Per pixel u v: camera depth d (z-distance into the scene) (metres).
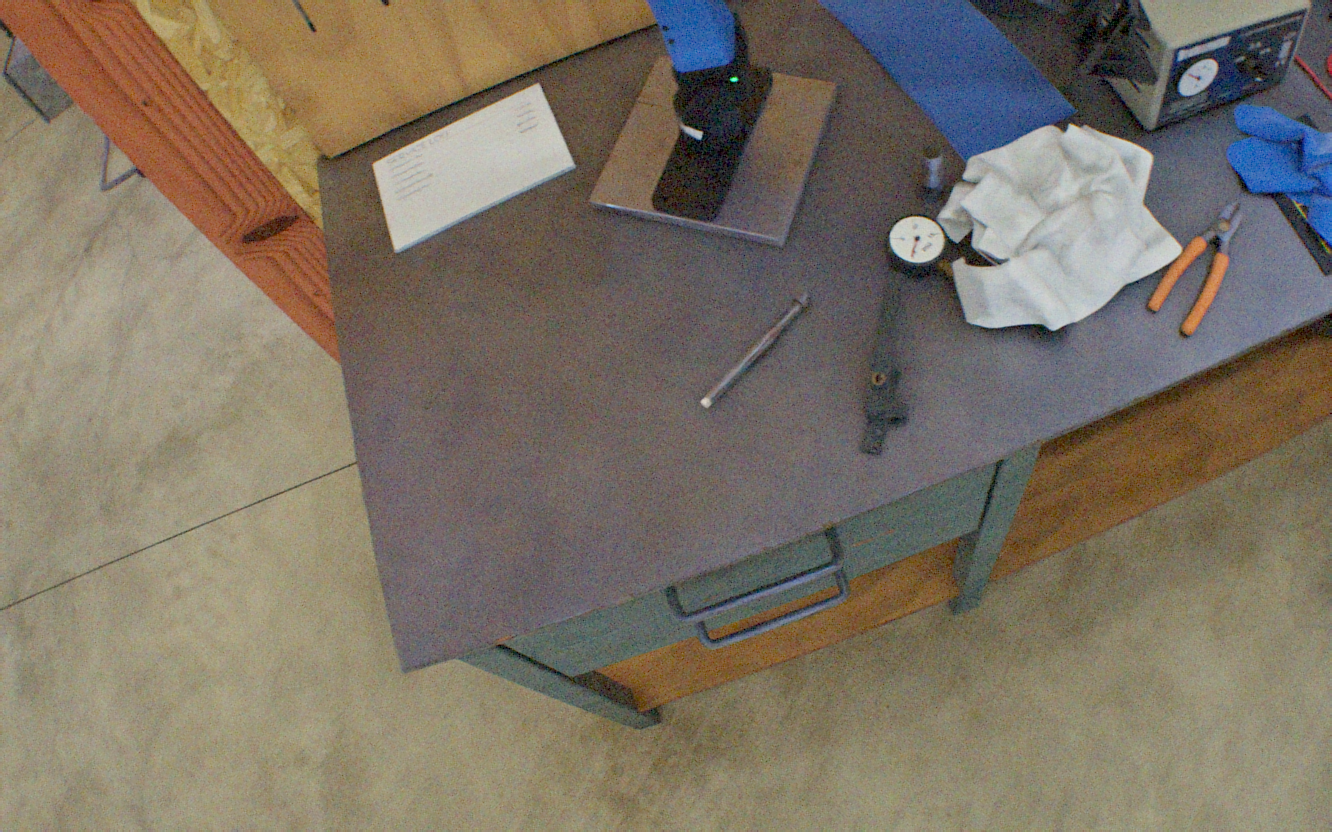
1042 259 0.876
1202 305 0.858
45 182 2.703
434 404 0.991
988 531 1.201
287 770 1.794
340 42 0.999
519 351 0.995
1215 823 1.421
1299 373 1.528
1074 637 1.619
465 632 0.893
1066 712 1.571
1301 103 0.933
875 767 1.606
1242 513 1.628
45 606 2.063
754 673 1.712
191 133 1.050
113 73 0.920
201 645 1.937
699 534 0.887
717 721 1.691
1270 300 0.857
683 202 0.995
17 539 2.162
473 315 1.022
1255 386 1.540
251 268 1.304
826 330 0.939
